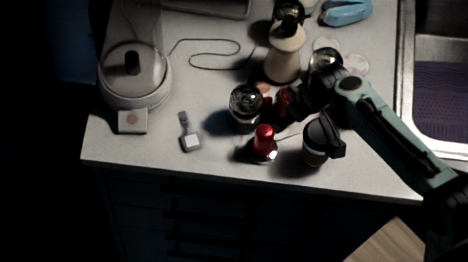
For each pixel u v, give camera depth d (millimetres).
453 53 1836
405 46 1633
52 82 2519
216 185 1651
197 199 1733
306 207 1707
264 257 2048
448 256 793
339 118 1083
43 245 2369
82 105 2553
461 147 1551
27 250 2360
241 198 1595
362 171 1523
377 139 1017
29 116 2528
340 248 1922
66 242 2376
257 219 1805
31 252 2358
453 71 1812
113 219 1909
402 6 1668
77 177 2457
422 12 1786
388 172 1525
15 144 2346
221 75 1587
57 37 2294
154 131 1532
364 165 1528
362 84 1055
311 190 1519
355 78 1063
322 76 1094
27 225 2390
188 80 1579
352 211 1700
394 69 1613
